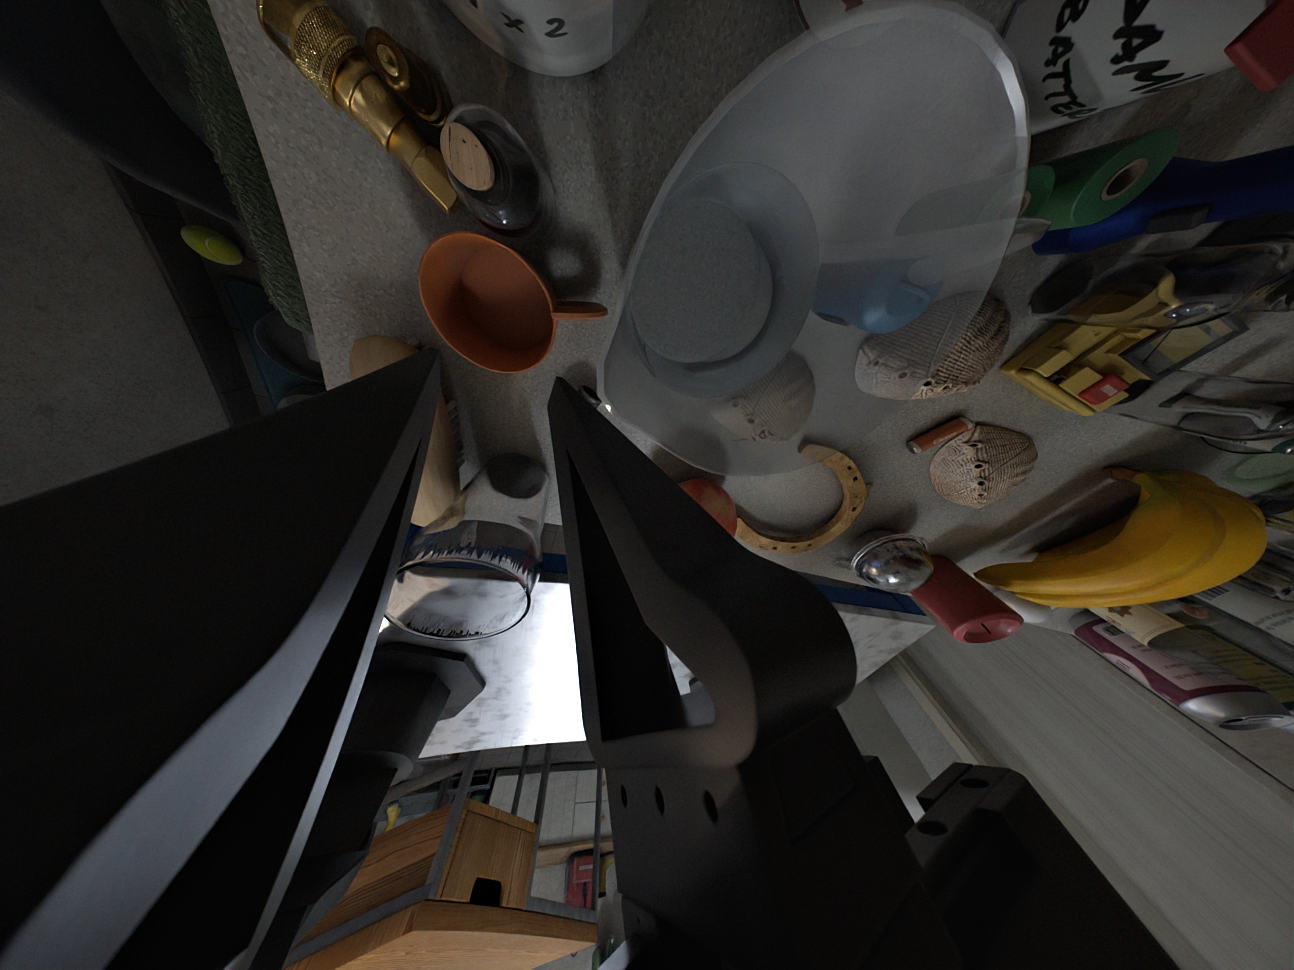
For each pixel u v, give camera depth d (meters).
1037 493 0.419
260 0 0.160
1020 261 0.271
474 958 1.193
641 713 0.067
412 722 0.429
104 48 0.737
